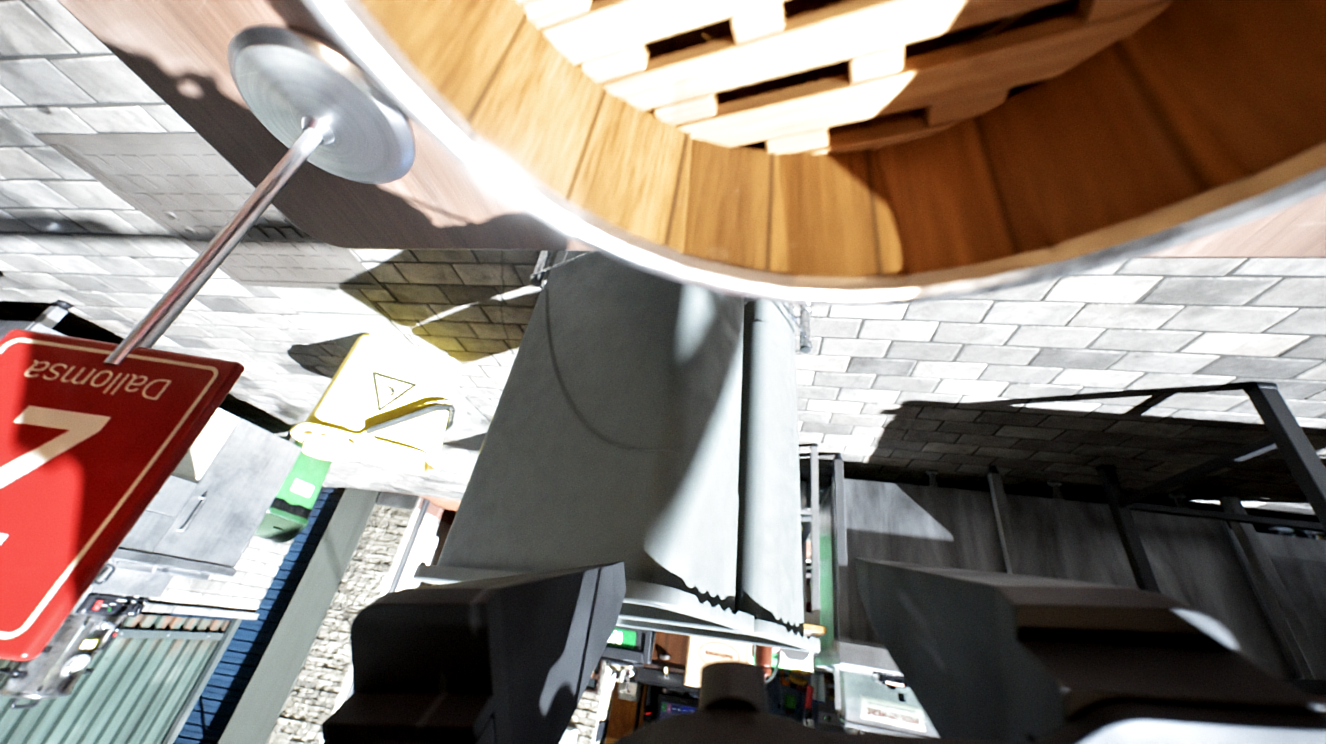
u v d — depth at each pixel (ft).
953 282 0.247
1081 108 0.253
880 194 0.297
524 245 0.872
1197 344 4.449
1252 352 4.441
